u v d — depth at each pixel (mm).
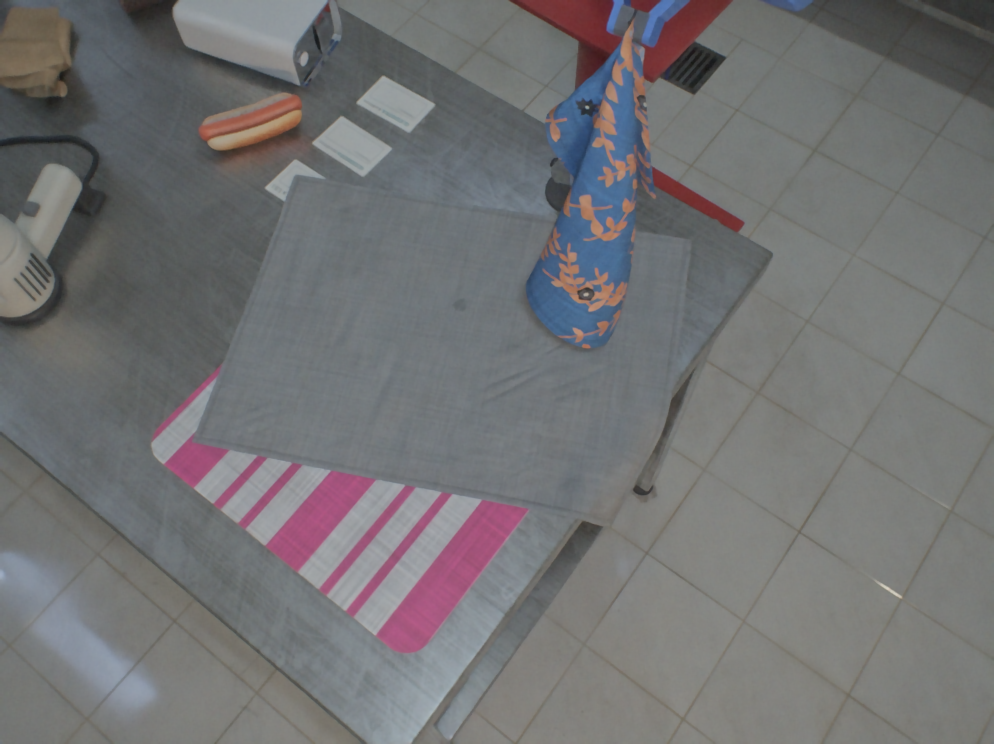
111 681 1631
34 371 1010
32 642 1664
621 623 1661
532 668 1628
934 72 2236
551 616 1668
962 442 1807
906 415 1834
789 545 1720
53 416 985
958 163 2112
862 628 1651
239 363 1007
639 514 1751
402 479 944
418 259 1064
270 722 1596
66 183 1048
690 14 1321
